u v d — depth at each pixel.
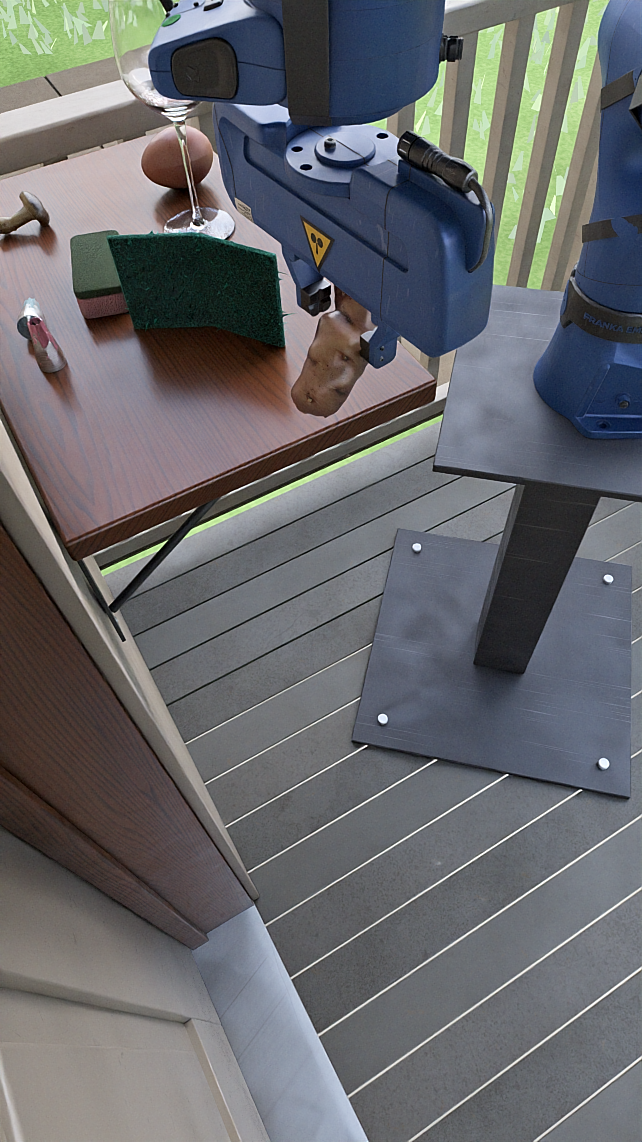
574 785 1.306
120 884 0.777
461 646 1.464
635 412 0.835
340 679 1.447
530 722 1.373
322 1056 1.105
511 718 1.378
